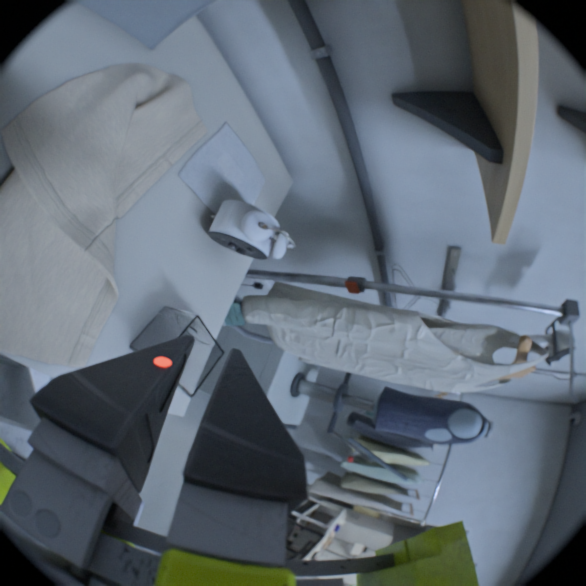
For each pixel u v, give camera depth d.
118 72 0.180
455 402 0.960
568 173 0.250
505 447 1.431
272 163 0.496
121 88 0.177
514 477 1.249
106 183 0.213
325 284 0.704
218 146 0.365
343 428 2.149
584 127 0.142
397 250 0.691
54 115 0.144
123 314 0.278
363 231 0.677
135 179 0.259
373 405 1.185
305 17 0.221
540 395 1.322
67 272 0.205
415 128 0.362
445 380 0.438
